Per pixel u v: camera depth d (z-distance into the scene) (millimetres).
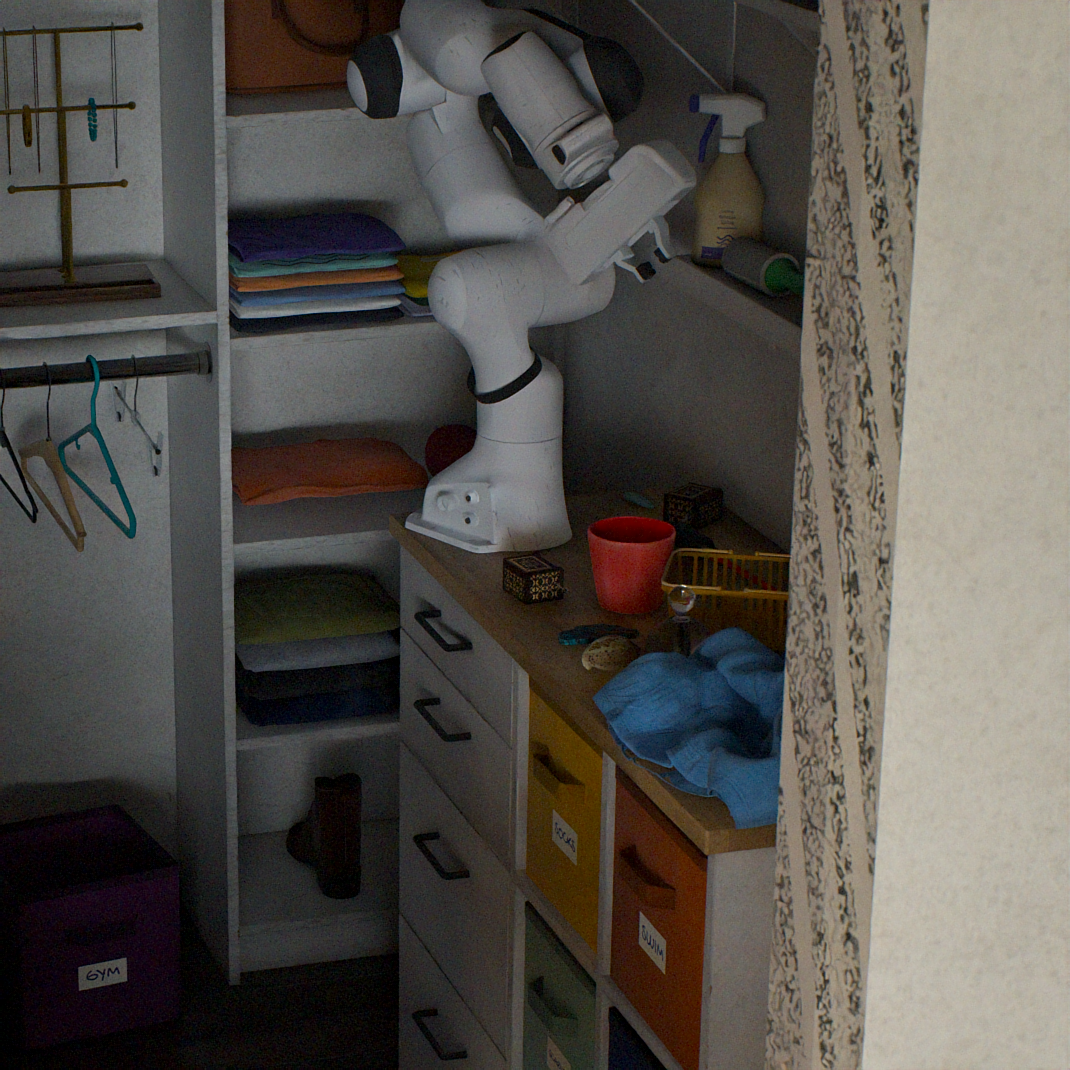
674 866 3238
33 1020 4689
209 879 4962
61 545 4956
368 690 4824
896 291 1477
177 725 5088
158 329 4870
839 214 1530
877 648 1537
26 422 4872
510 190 3904
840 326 1542
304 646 4766
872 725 1552
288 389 4955
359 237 4567
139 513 4968
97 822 4926
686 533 3900
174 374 4584
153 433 4927
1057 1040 1630
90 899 4659
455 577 3851
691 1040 3238
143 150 4766
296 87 4585
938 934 1589
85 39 4686
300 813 5220
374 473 4689
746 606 3724
